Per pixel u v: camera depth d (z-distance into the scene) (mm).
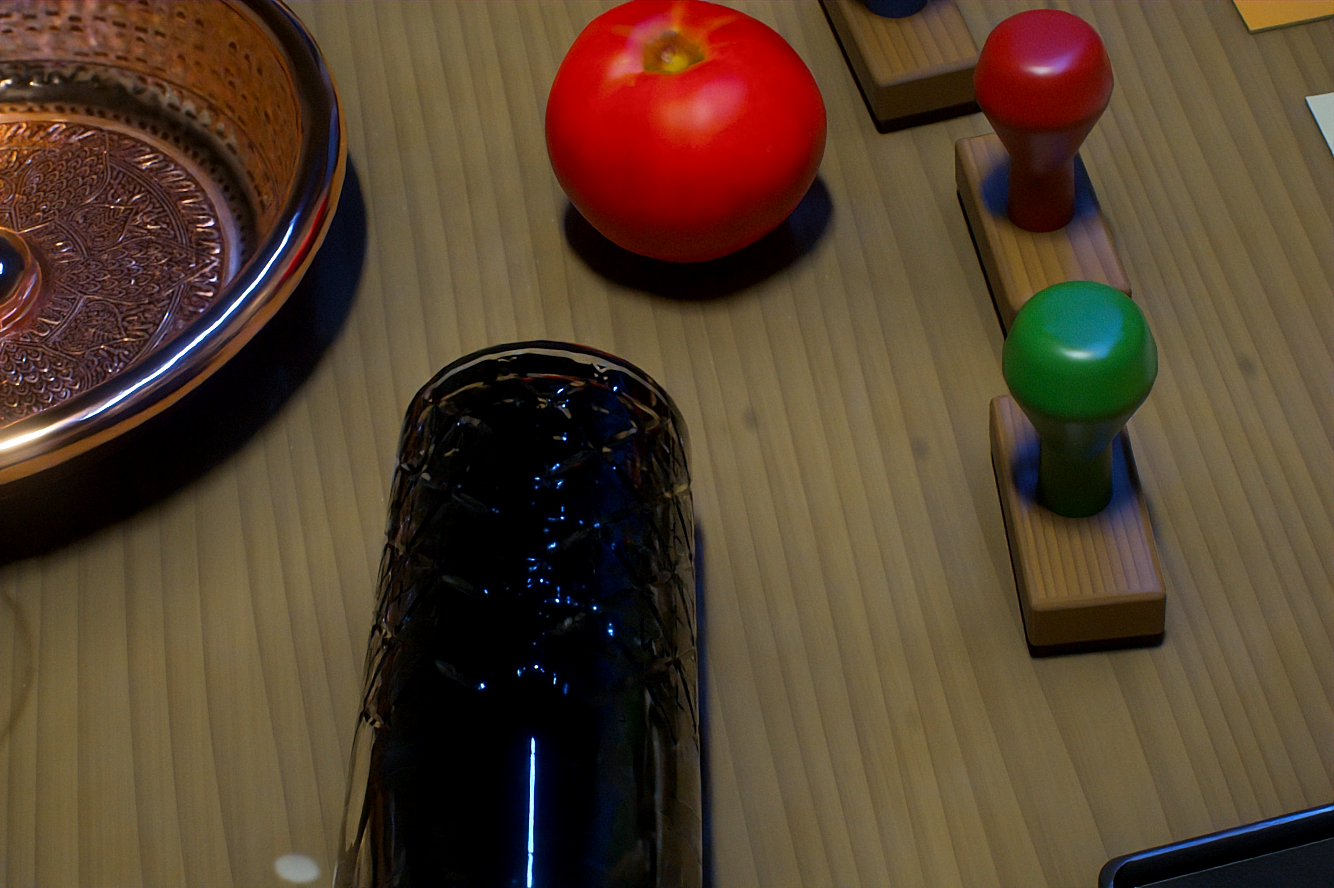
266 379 633
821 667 559
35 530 606
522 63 705
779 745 546
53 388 635
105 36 702
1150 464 589
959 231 646
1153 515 579
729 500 593
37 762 561
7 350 645
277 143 662
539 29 715
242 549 596
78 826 548
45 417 573
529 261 653
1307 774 529
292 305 650
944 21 673
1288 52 680
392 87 704
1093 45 584
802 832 531
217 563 594
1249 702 543
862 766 540
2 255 653
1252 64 678
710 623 570
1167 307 622
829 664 559
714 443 605
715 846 530
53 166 691
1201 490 582
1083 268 607
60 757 561
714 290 640
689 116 601
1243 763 532
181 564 595
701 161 601
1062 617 544
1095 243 612
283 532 599
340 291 651
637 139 605
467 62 708
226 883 535
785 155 609
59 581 595
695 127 601
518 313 640
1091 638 550
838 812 533
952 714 547
